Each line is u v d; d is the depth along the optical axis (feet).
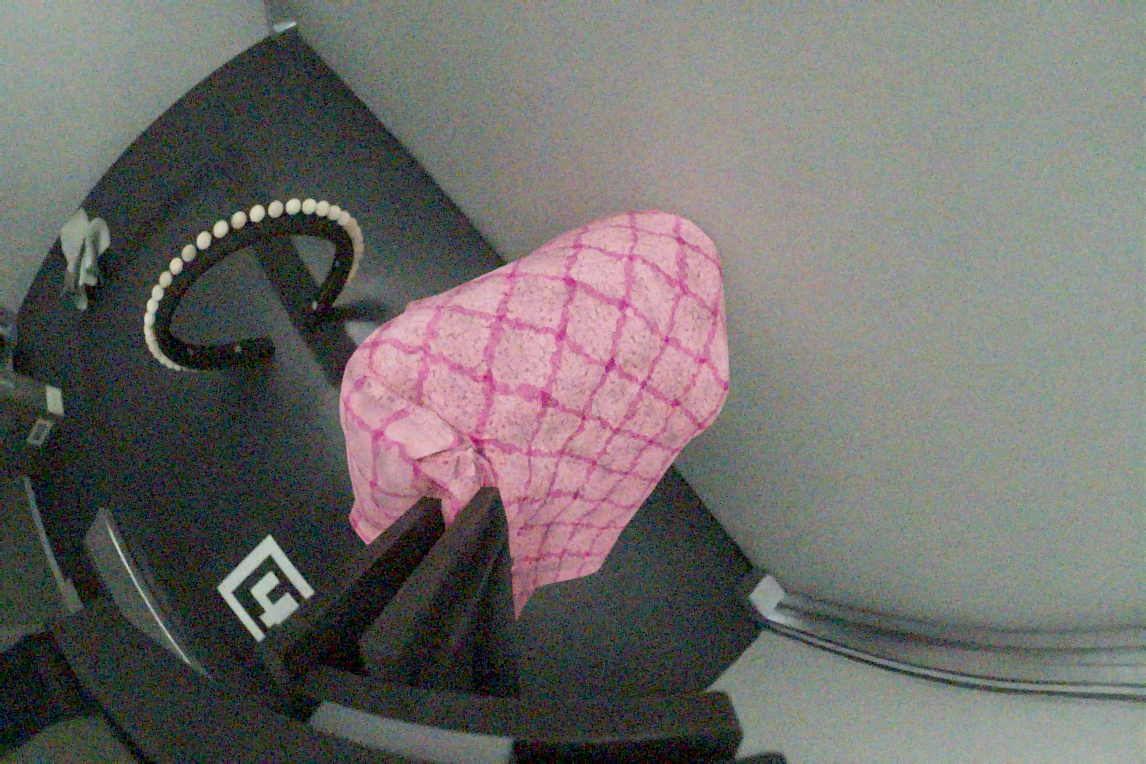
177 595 0.736
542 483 0.494
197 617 0.743
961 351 0.307
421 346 0.397
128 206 0.841
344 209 1.035
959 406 0.338
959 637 0.432
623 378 0.469
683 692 1.001
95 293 0.771
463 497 0.339
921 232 0.283
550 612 0.977
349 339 0.986
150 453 0.791
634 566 1.040
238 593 0.801
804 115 0.308
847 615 0.770
